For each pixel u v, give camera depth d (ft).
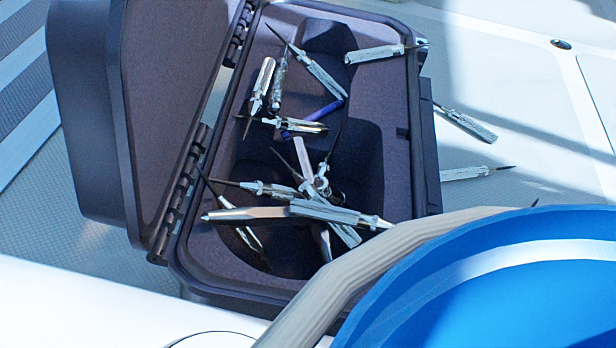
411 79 2.277
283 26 2.429
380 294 0.400
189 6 1.568
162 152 1.500
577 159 2.876
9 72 2.571
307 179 2.009
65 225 2.001
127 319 1.195
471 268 0.493
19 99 2.439
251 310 1.539
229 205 1.691
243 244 1.767
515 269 0.517
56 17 1.090
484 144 2.830
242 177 2.161
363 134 2.110
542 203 2.561
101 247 1.957
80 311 1.190
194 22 1.650
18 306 1.174
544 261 0.525
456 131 2.873
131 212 1.292
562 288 0.554
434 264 0.463
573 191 2.669
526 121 3.063
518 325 0.572
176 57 1.507
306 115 2.304
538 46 3.804
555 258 0.527
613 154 2.980
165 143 1.517
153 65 1.316
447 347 0.544
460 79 3.281
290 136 2.197
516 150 2.840
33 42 2.781
